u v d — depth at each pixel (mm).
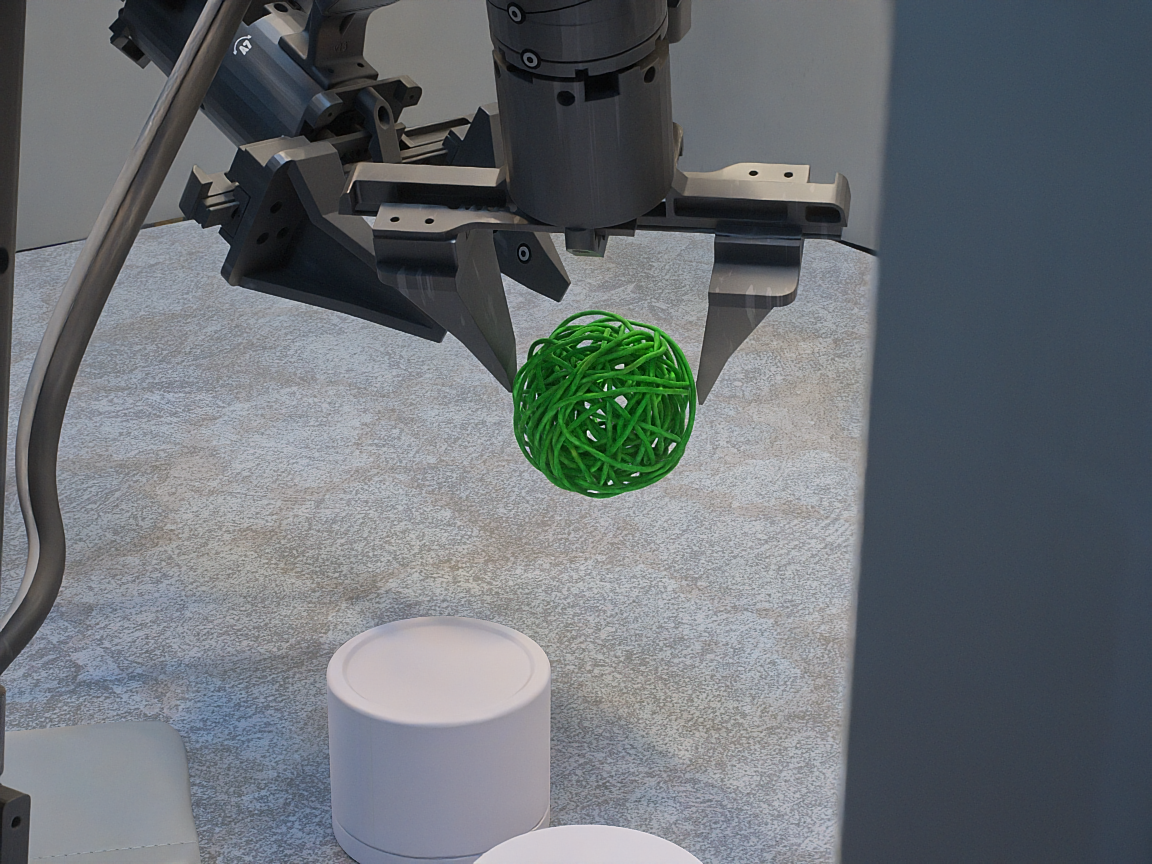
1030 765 77
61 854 750
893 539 80
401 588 952
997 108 71
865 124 1370
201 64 563
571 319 813
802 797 801
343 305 812
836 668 890
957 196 74
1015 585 76
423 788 734
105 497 1036
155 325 1252
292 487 1048
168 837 760
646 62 696
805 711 858
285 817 786
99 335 1236
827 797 801
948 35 72
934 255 75
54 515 490
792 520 1020
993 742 78
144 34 872
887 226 77
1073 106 69
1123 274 69
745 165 760
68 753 799
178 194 1434
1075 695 74
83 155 1380
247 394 1157
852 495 1046
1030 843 78
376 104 838
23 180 1361
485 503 1034
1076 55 68
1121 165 68
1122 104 67
